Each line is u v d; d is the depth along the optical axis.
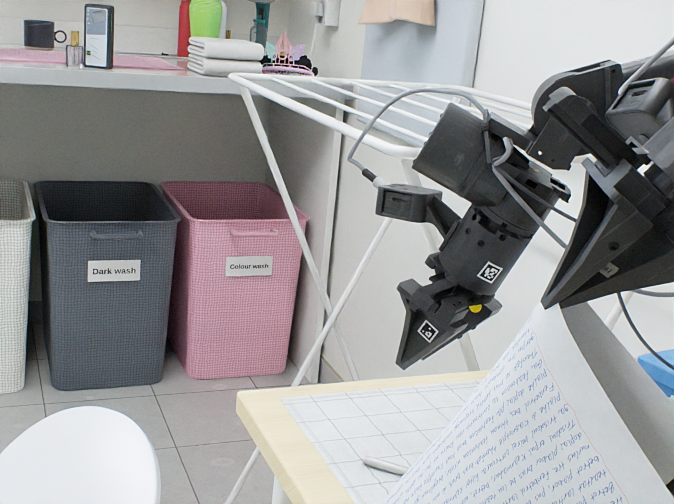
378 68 2.219
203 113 2.945
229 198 2.990
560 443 0.489
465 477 0.535
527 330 0.516
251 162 3.054
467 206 1.887
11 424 2.288
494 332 1.795
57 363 2.467
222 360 2.647
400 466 0.777
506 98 1.625
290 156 2.832
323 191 2.565
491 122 0.687
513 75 1.717
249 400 0.894
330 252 2.630
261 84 2.317
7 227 2.299
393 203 0.756
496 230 0.715
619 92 0.608
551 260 1.612
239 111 2.987
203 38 2.357
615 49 1.441
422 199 0.743
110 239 2.339
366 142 1.028
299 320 2.776
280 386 2.653
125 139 2.879
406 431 0.858
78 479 1.603
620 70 0.652
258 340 2.668
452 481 0.544
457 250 0.725
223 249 2.531
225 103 2.962
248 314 2.627
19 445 1.666
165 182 2.889
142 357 2.540
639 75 0.603
